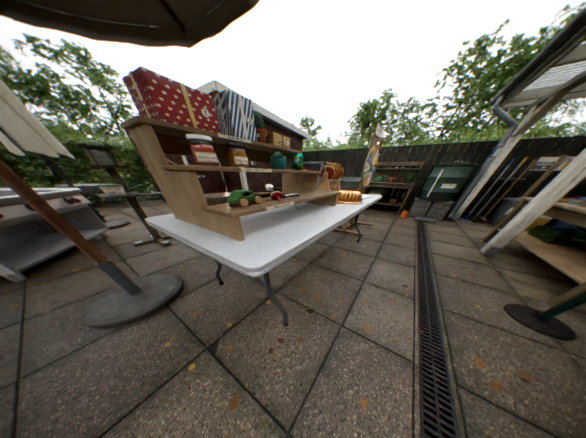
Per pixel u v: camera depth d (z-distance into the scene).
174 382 0.615
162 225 0.605
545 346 0.780
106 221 2.241
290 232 0.566
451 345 0.774
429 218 2.980
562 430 0.520
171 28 0.996
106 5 0.873
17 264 1.156
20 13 0.880
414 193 3.479
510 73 8.903
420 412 0.553
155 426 0.508
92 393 0.579
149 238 1.900
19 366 0.656
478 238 2.153
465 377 0.652
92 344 0.741
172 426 0.509
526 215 1.350
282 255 0.415
